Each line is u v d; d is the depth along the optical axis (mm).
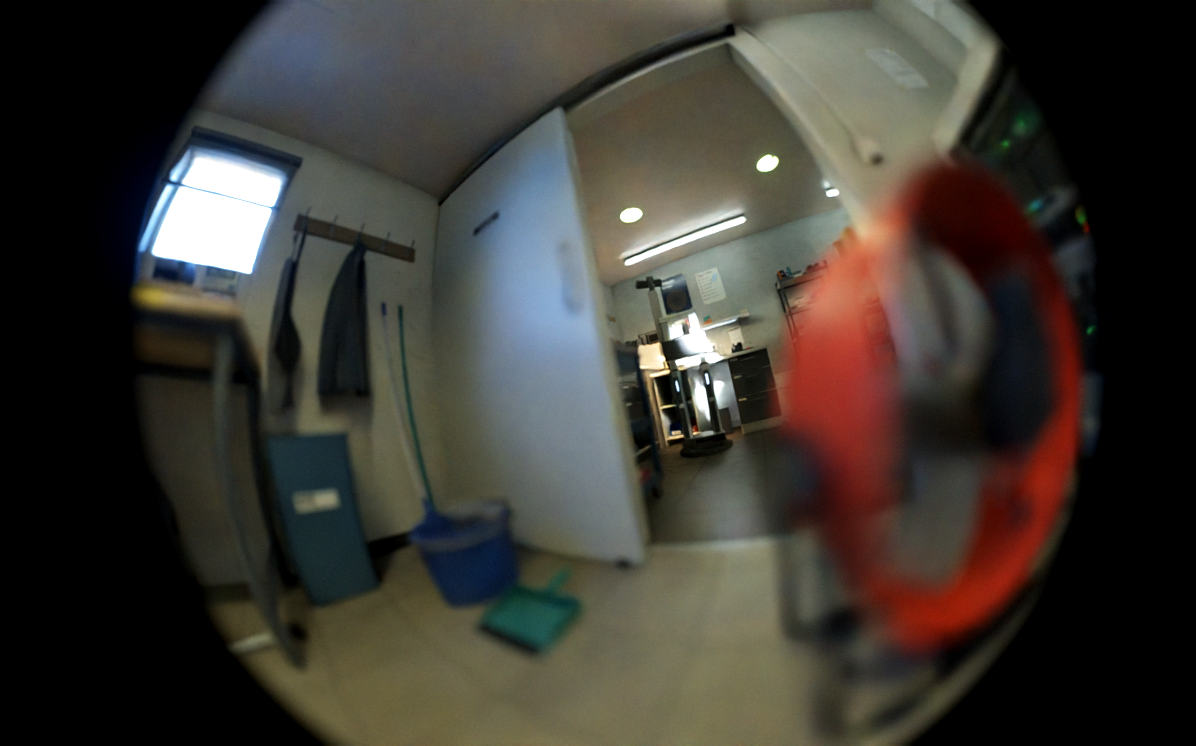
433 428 1357
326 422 832
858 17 459
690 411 3363
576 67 1031
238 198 399
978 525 178
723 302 3309
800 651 267
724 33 819
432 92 909
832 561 163
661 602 571
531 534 1005
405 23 480
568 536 920
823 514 183
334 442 636
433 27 569
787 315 2909
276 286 675
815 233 2799
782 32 689
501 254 1206
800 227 2890
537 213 1123
